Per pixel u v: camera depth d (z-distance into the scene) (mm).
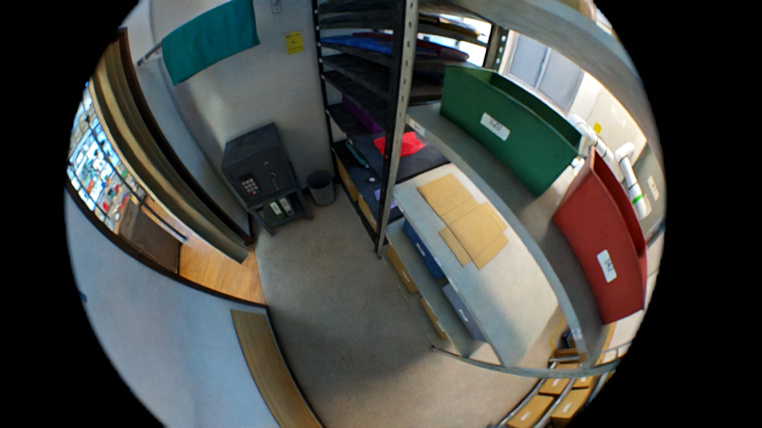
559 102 980
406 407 722
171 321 296
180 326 327
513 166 318
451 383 807
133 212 721
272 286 1285
